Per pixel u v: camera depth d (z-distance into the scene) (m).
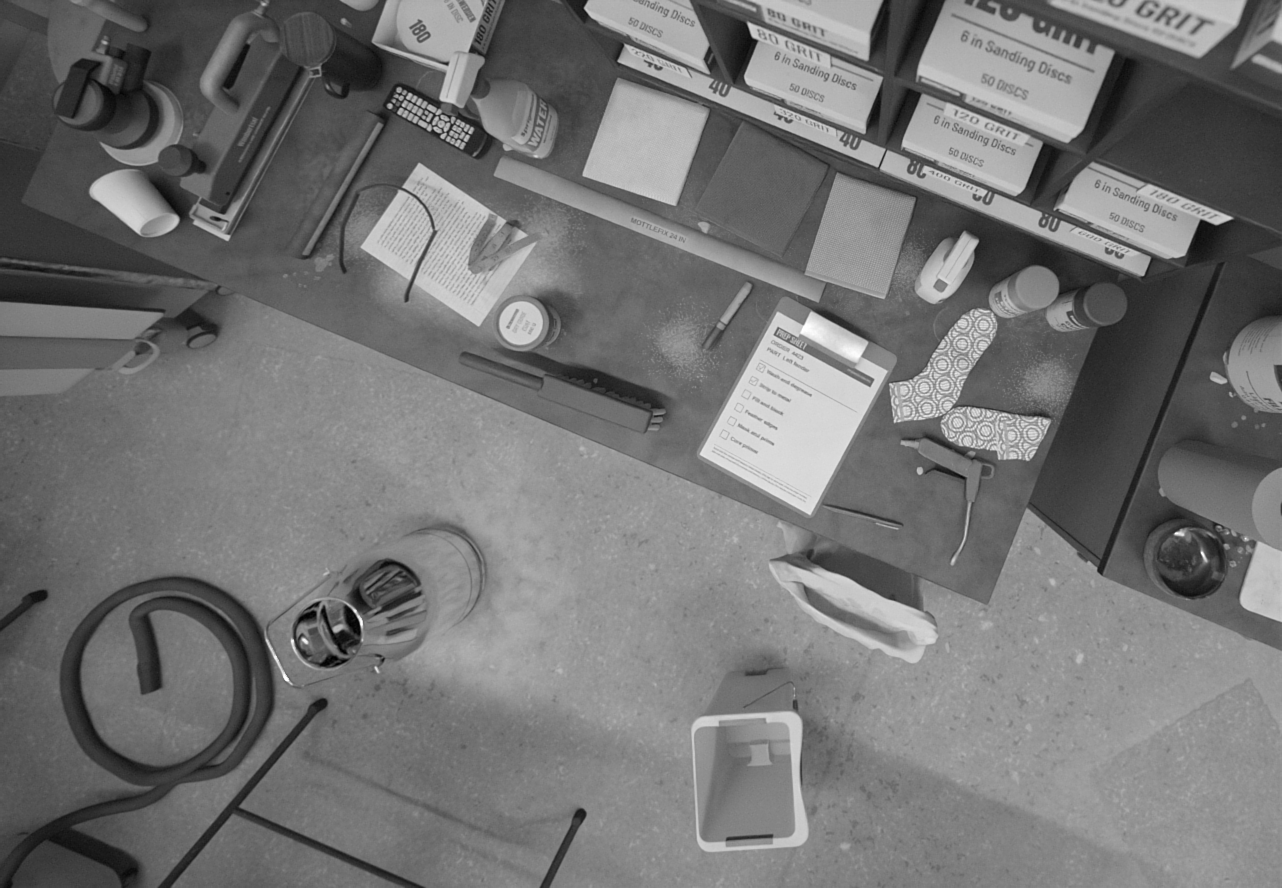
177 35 1.210
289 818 2.032
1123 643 2.062
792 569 1.601
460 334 1.191
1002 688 2.055
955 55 0.636
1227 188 0.681
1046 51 0.637
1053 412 1.190
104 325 1.706
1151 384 1.316
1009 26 0.638
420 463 2.074
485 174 1.203
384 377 2.084
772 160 1.200
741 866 2.032
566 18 1.214
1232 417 1.191
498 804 2.036
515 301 1.133
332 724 2.043
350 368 2.085
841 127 0.905
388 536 2.065
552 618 2.058
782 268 1.194
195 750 2.038
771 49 0.860
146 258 1.842
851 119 0.862
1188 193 0.681
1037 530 2.074
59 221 1.685
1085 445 1.518
